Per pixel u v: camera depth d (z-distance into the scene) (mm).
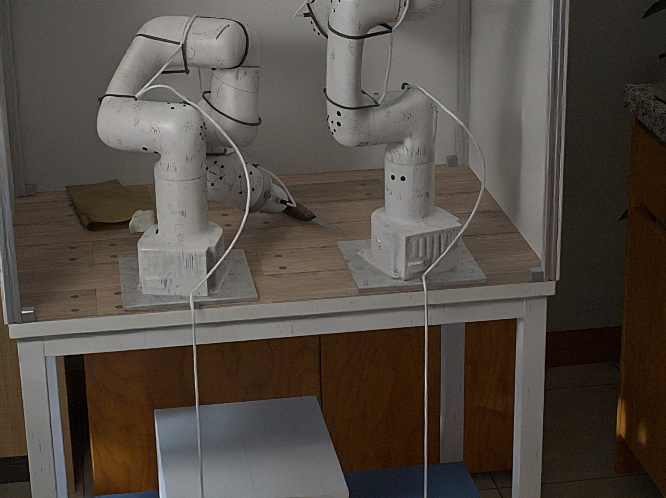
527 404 2671
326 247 2738
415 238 2556
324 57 3020
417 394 3595
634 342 3536
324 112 3057
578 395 4095
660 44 3982
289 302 2527
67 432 3626
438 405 3613
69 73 2952
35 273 2651
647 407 3481
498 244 2738
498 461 3688
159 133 2485
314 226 2831
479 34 2961
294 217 2862
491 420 3648
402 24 3021
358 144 2527
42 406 2531
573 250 4143
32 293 2574
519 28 2691
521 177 2748
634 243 3488
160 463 2945
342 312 2558
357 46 2435
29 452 2556
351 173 3092
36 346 2494
